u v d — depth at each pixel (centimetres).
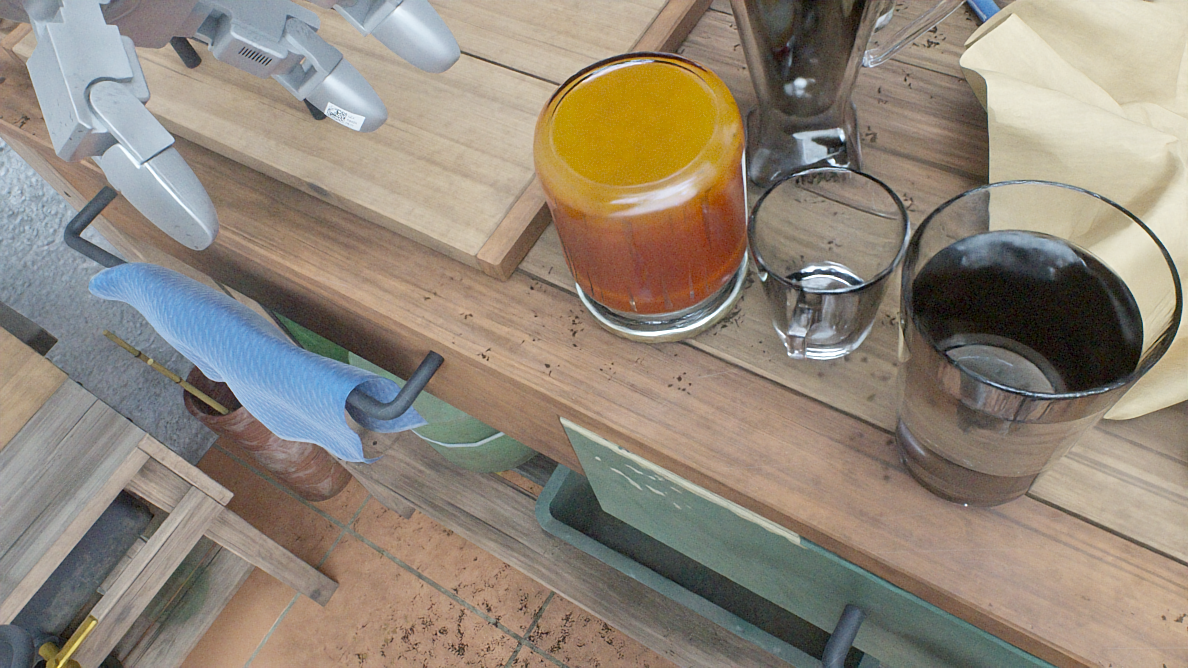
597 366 44.1
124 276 60.4
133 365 131.2
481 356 45.4
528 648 125.7
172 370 137.5
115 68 30.1
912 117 48.4
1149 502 36.7
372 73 54.2
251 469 147.2
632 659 122.6
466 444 100.4
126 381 131.2
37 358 77.1
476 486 111.5
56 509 84.8
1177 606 34.7
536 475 110.8
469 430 97.8
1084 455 38.1
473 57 54.1
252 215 52.8
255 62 38.5
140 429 89.5
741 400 41.9
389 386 57.1
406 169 49.9
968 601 36.0
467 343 46.0
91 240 117.9
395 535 137.3
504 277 46.9
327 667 129.0
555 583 103.8
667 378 43.1
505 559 106.3
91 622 89.8
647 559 103.0
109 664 115.3
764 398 41.8
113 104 29.7
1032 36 40.3
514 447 106.2
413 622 130.1
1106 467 37.7
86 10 29.9
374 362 64.6
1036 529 36.9
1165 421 38.2
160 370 104.0
